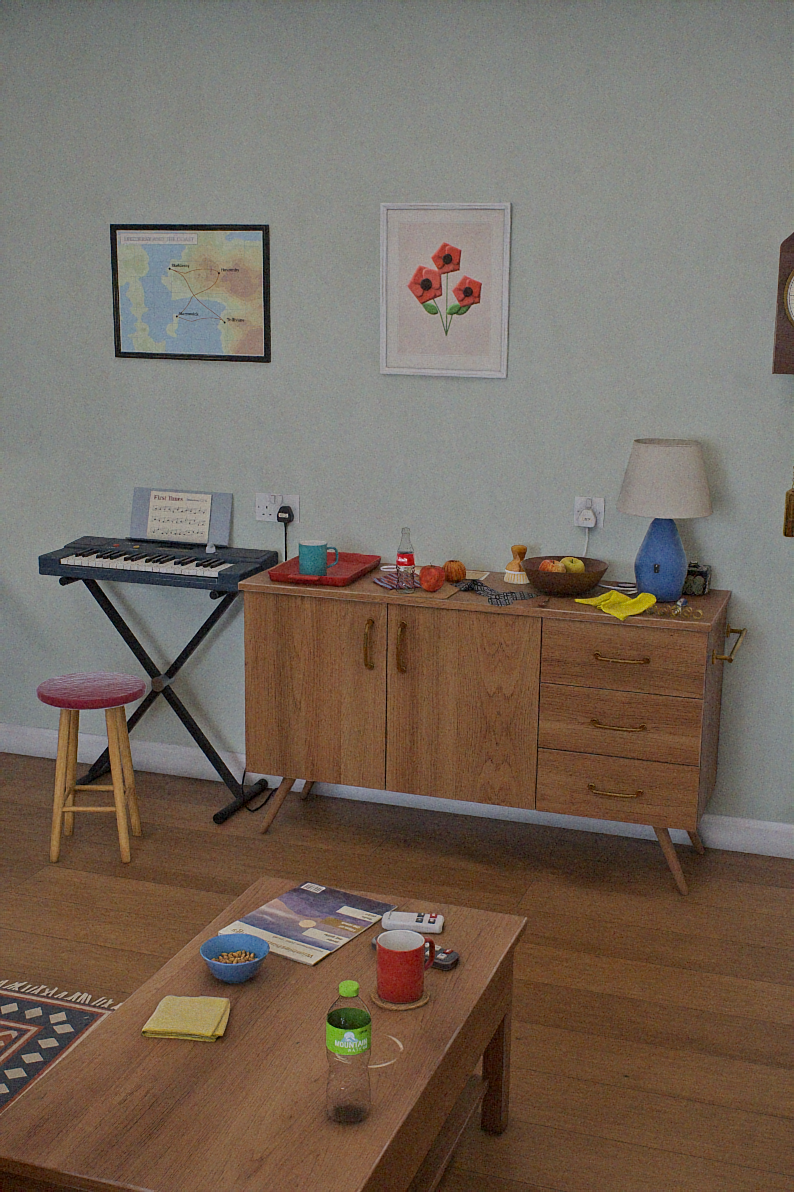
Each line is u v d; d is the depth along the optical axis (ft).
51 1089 7.173
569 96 13.013
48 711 16.155
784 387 12.908
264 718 13.681
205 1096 7.129
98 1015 10.625
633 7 12.687
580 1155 9.064
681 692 12.322
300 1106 7.054
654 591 12.780
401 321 13.903
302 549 13.516
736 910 12.564
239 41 13.908
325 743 13.524
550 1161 8.999
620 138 12.942
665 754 12.476
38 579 15.854
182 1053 7.515
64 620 15.850
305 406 14.432
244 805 14.867
